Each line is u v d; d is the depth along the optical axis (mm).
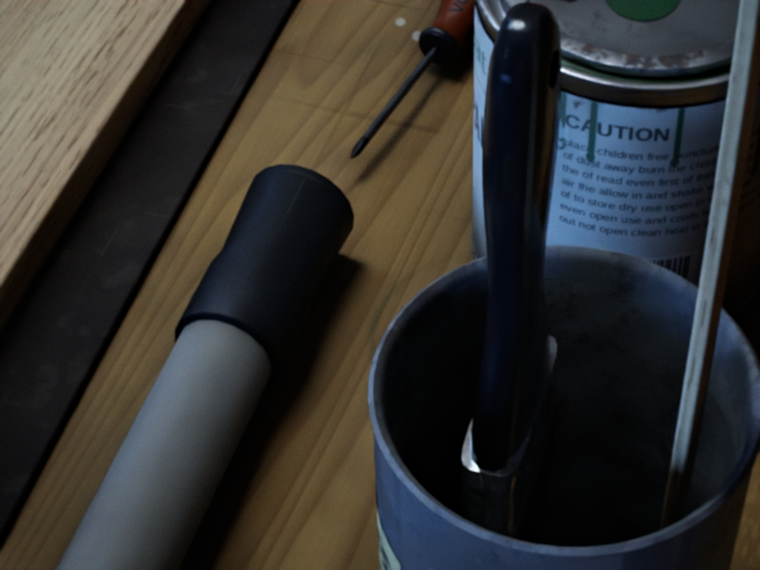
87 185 652
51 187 631
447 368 485
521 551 404
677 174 535
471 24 700
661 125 520
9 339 605
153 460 526
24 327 609
